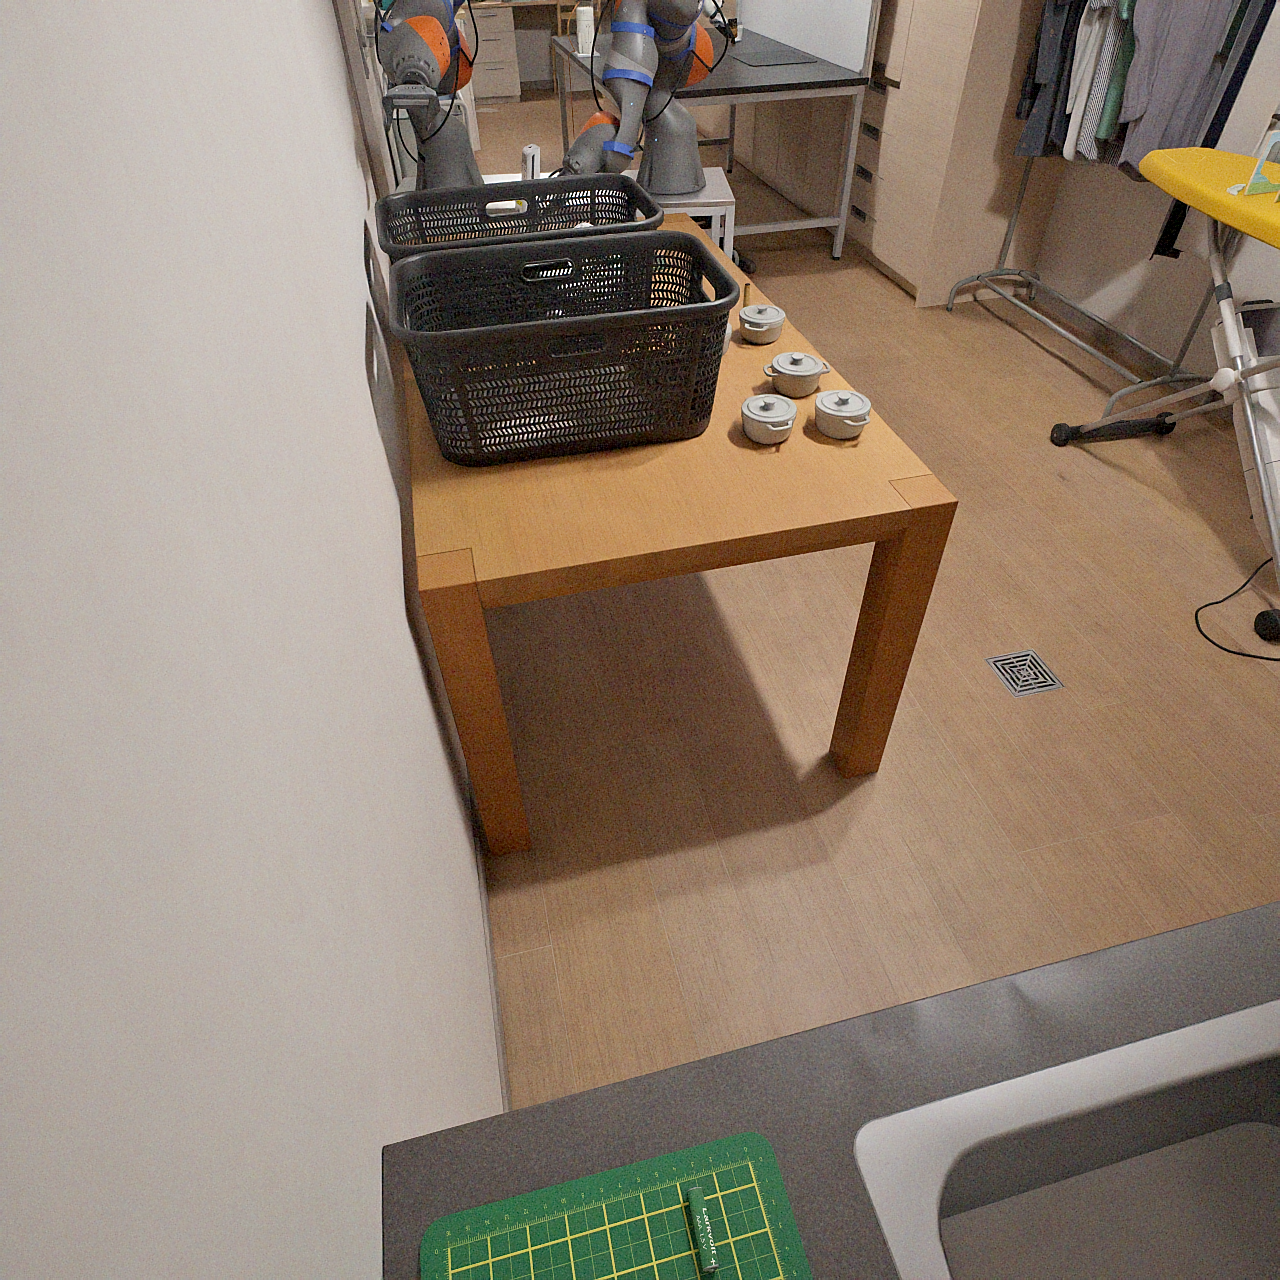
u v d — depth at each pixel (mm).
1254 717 1990
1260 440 2220
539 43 7818
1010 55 3225
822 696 2069
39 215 319
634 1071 1431
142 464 373
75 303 336
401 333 1269
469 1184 545
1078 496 2698
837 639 2221
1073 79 2866
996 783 1863
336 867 580
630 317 1303
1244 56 2477
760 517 1342
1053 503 2671
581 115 7130
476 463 1459
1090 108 2828
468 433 1410
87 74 393
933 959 1566
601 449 1497
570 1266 509
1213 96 2571
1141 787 1847
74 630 289
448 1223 527
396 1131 612
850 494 1386
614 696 2084
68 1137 235
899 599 1499
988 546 2510
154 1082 287
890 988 1527
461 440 1419
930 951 1578
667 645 2218
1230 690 2056
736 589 2384
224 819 393
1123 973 639
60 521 293
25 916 234
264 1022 396
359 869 648
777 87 3727
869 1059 597
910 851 1739
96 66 406
